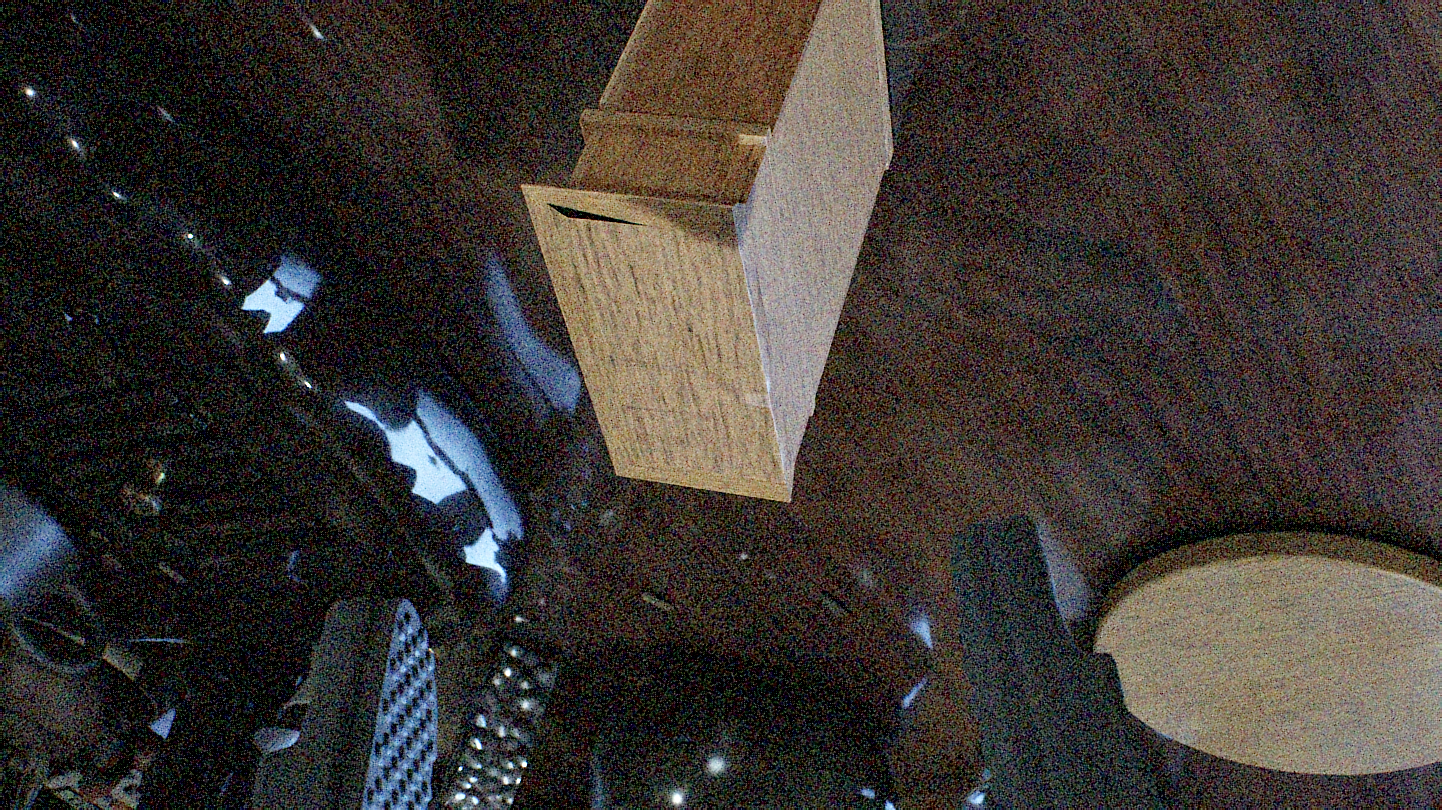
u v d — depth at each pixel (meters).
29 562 0.636
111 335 0.521
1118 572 0.575
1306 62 0.373
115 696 0.874
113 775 0.911
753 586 0.645
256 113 0.480
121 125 0.434
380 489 0.536
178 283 0.460
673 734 0.671
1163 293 0.453
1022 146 0.421
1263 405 0.481
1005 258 0.457
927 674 0.671
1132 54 0.386
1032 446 0.526
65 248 0.484
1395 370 0.453
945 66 0.404
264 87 0.469
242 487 0.594
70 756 0.887
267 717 0.825
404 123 0.469
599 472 0.603
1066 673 0.203
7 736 0.853
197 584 0.669
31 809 1.283
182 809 0.785
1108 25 0.380
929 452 0.543
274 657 0.839
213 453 0.571
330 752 0.203
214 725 0.810
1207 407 0.488
